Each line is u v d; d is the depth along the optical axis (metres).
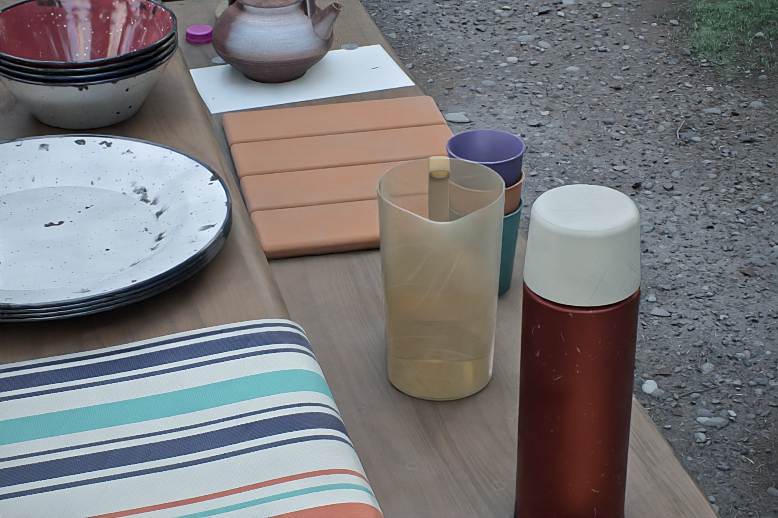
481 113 3.596
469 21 4.064
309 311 1.725
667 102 3.632
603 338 1.282
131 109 1.376
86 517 0.929
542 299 1.284
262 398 1.023
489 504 1.443
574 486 1.347
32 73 1.321
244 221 1.242
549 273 1.267
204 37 2.356
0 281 1.135
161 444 0.988
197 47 2.350
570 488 1.348
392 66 2.285
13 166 1.262
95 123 1.366
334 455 0.974
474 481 1.472
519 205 1.728
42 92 1.329
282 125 2.079
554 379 1.304
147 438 0.993
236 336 1.084
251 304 1.130
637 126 3.525
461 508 1.439
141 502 0.941
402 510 1.437
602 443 1.331
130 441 0.991
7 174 1.257
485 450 1.512
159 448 0.985
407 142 2.034
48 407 1.022
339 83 2.236
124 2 1.438
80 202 1.235
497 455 1.505
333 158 1.997
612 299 1.268
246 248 1.199
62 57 1.435
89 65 1.314
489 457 1.503
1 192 1.247
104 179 1.258
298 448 0.977
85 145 1.283
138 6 1.432
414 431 1.538
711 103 3.629
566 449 1.331
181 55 1.533
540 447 1.342
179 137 1.360
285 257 1.819
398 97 2.196
